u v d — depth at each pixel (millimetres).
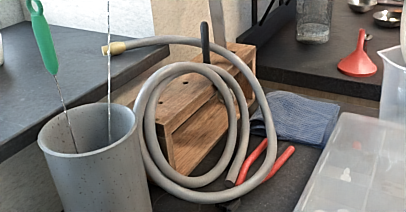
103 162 388
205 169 589
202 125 683
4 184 445
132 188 429
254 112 701
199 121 695
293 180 555
